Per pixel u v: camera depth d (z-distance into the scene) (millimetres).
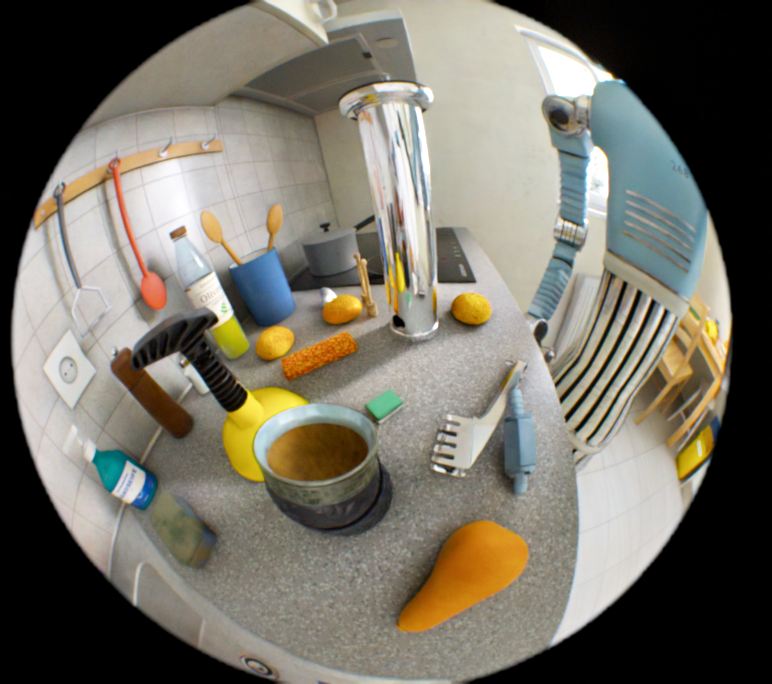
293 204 645
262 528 149
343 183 868
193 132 217
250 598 77
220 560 108
